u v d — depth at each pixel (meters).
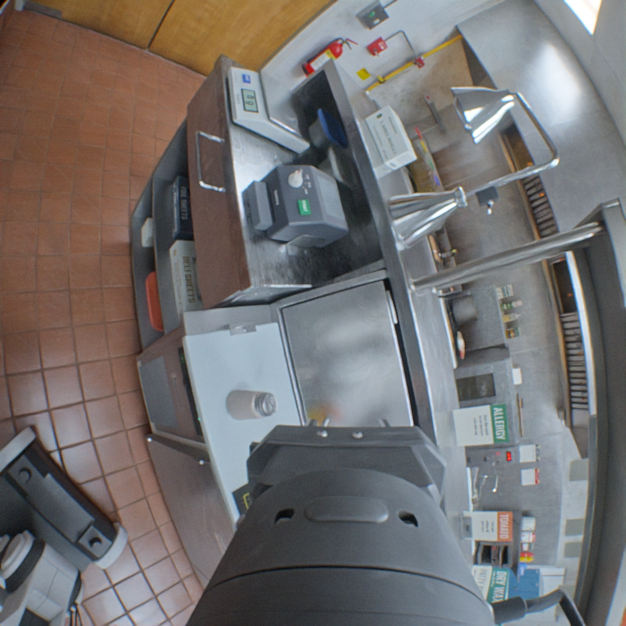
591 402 1.361
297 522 0.060
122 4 0.885
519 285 2.496
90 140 1.010
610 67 0.798
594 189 1.219
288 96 0.612
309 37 1.600
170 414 0.779
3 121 0.618
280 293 0.620
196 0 1.076
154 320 1.062
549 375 2.351
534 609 0.054
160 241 0.873
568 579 2.029
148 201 1.003
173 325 0.869
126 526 0.876
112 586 0.721
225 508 0.546
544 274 2.226
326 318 0.628
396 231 0.600
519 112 1.434
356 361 0.613
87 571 0.669
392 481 0.080
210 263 0.574
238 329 0.552
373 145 0.648
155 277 1.100
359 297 0.612
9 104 0.627
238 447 0.493
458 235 2.852
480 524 0.621
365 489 0.072
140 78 1.260
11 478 0.485
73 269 0.933
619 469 0.423
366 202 0.892
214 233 0.557
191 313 0.498
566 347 2.136
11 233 0.699
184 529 0.822
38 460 0.583
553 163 0.405
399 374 0.592
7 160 0.662
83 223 0.986
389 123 0.630
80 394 0.883
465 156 2.651
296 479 0.083
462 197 0.527
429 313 0.678
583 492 2.058
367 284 0.632
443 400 0.644
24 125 0.708
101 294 1.035
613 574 0.354
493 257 0.485
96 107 1.026
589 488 0.547
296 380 0.654
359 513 0.060
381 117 0.635
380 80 2.098
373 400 0.605
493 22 1.339
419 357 0.574
